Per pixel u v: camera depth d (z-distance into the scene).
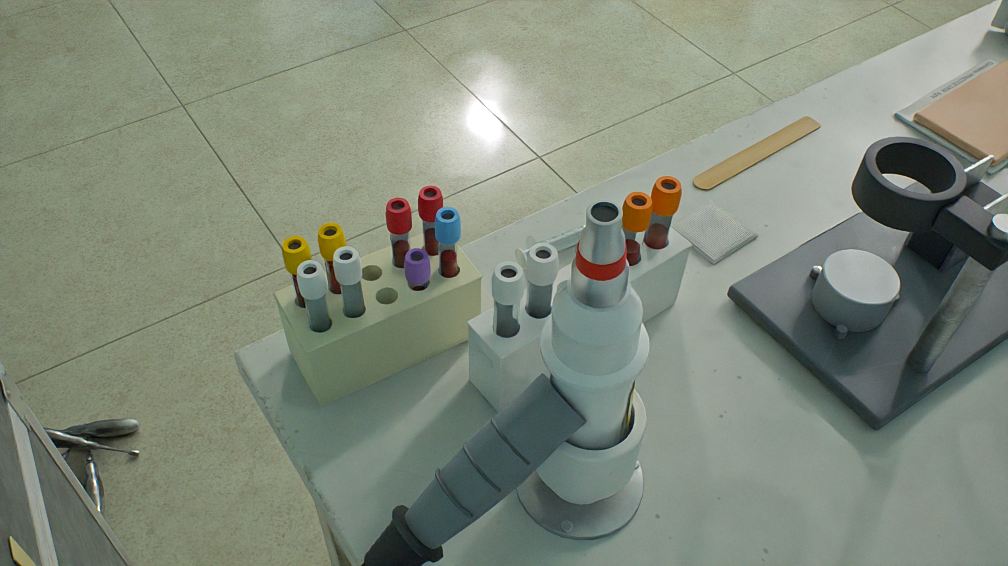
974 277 0.521
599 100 2.119
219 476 1.428
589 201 0.714
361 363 0.568
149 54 2.199
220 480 1.423
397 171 1.931
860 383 0.582
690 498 0.539
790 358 0.613
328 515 0.528
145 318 1.641
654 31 2.323
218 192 1.872
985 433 0.576
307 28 2.292
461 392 0.587
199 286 1.696
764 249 0.683
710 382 0.598
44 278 1.700
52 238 1.771
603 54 2.247
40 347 1.591
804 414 0.582
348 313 0.561
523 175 1.932
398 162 1.951
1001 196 0.622
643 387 0.593
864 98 0.815
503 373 0.545
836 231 0.677
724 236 0.682
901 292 0.637
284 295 0.559
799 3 2.433
